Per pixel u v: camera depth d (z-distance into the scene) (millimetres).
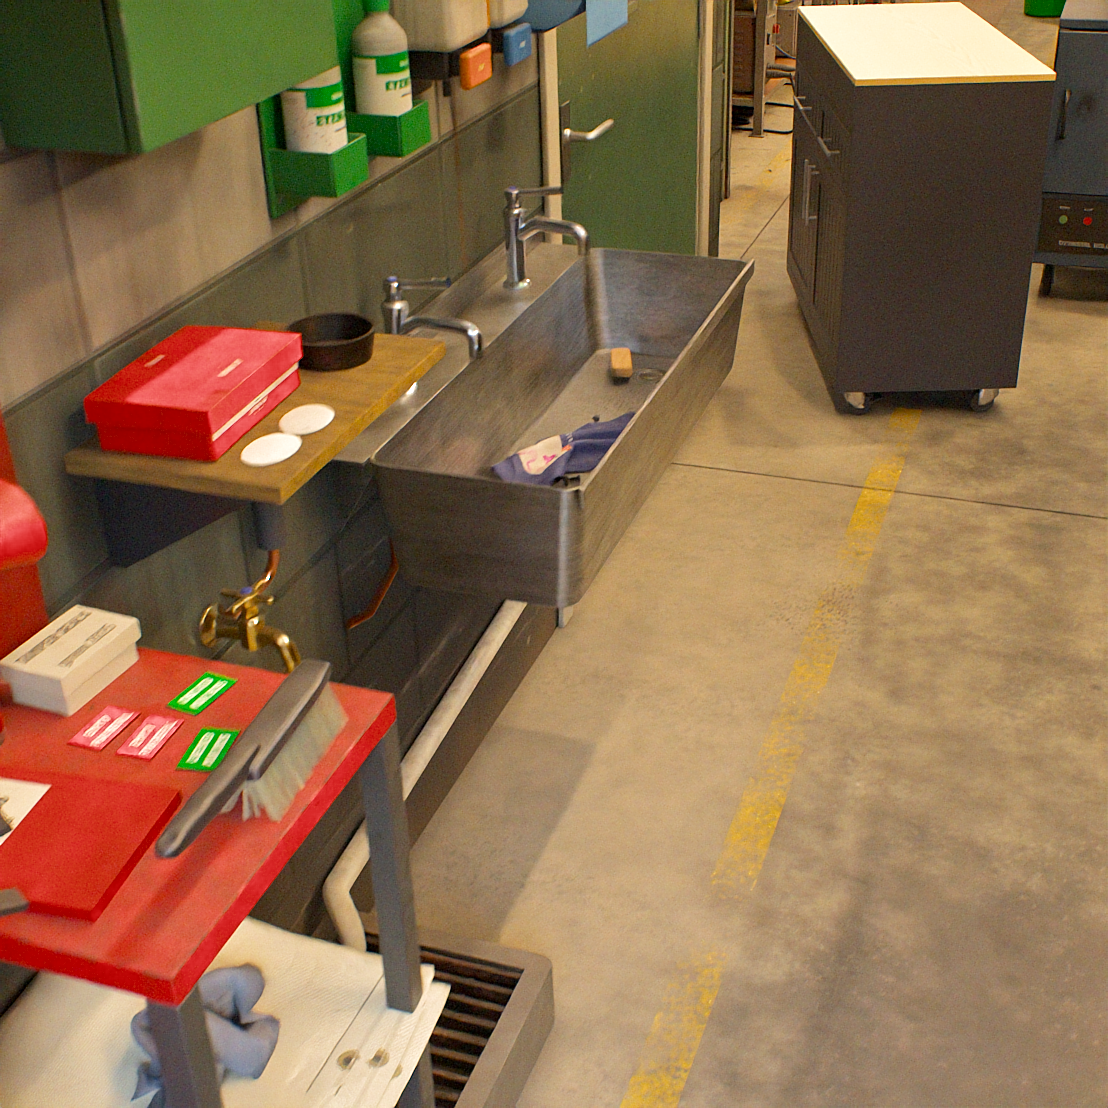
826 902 2436
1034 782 2689
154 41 1328
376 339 1785
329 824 2251
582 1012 2245
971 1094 2093
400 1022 1561
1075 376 4275
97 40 1300
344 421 1581
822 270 4196
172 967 1104
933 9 4386
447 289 2379
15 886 1165
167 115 1362
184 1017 1119
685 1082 2126
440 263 2354
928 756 2764
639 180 3300
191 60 1385
